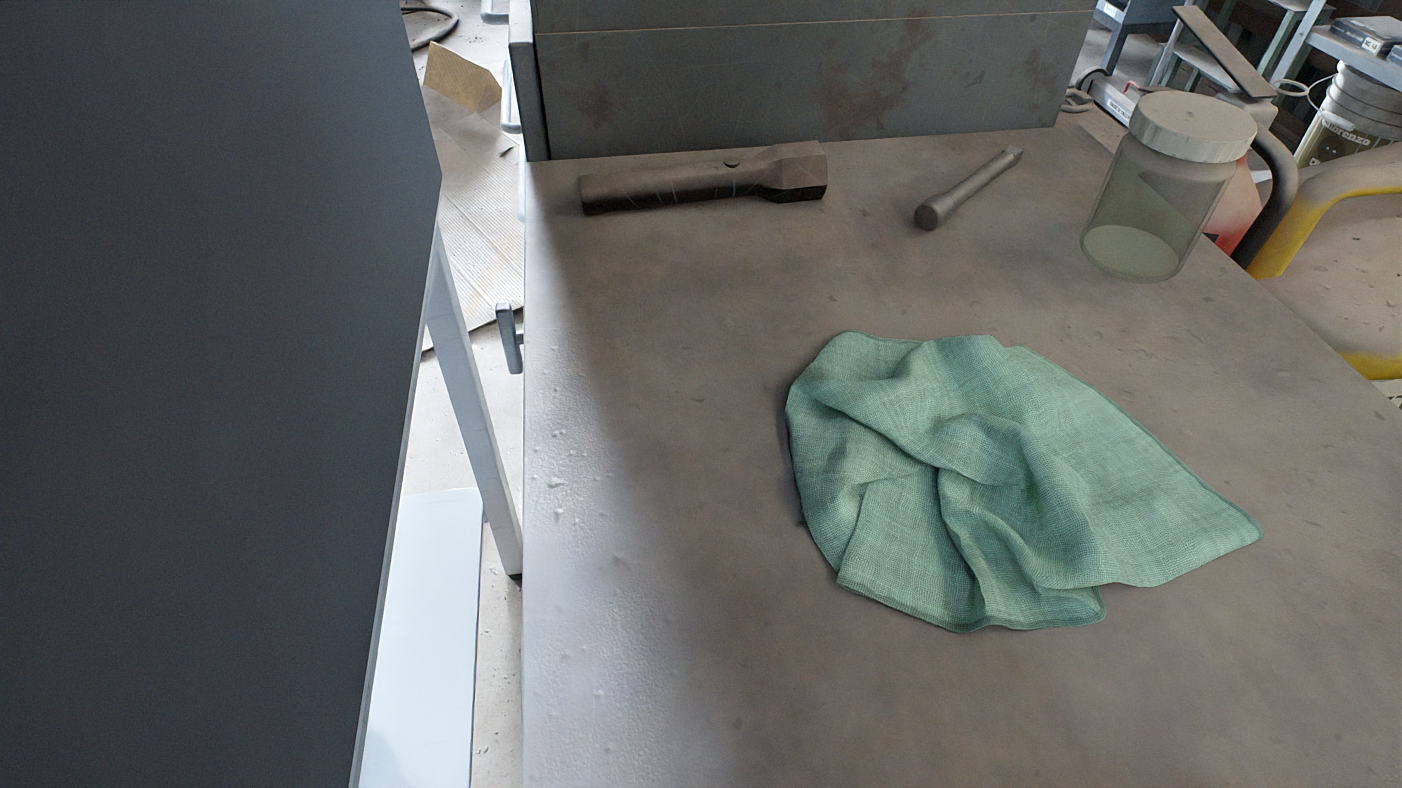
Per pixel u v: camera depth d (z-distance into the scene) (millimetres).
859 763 302
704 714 314
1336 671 334
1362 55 1841
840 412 423
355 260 509
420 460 1544
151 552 255
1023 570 347
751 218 585
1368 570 371
